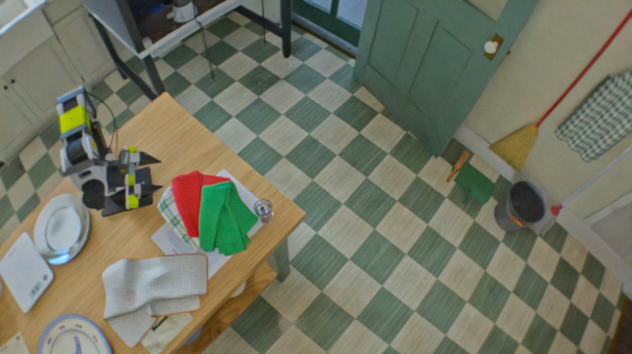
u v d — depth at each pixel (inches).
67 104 26.72
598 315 65.46
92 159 24.62
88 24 71.59
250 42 98.49
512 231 75.53
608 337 62.51
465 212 77.13
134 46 51.87
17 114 67.49
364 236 72.99
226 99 87.56
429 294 67.76
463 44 56.90
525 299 67.64
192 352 51.64
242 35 99.93
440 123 74.44
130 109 84.55
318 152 81.82
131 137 39.80
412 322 64.86
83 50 75.29
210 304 31.63
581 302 67.21
